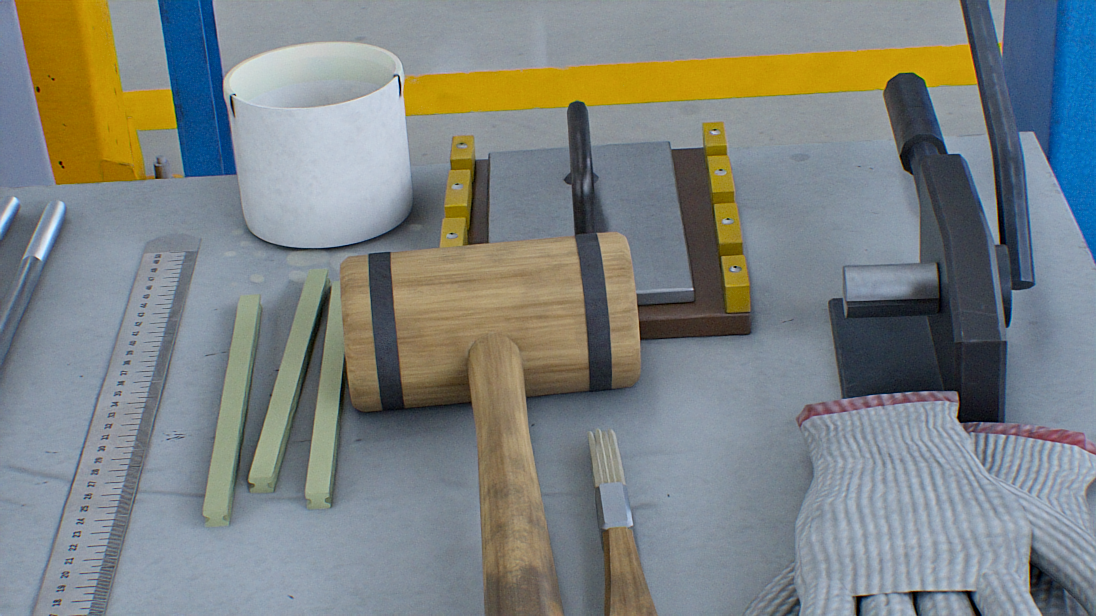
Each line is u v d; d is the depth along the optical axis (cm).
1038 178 119.8
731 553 90.0
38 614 89.1
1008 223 100.4
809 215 117.5
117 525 94.6
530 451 91.3
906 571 82.4
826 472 89.8
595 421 100.0
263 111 114.0
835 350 103.6
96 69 297.6
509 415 92.7
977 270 96.2
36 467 99.4
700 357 104.6
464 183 117.3
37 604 89.7
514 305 98.1
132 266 117.1
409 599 88.6
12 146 260.5
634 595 85.6
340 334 107.2
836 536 85.0
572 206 115.6
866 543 84.3
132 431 101.6
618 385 100.7
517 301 98.2
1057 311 106.4
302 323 108.5
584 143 110.6
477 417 94.0
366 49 120.5
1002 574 81.5
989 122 103.7
